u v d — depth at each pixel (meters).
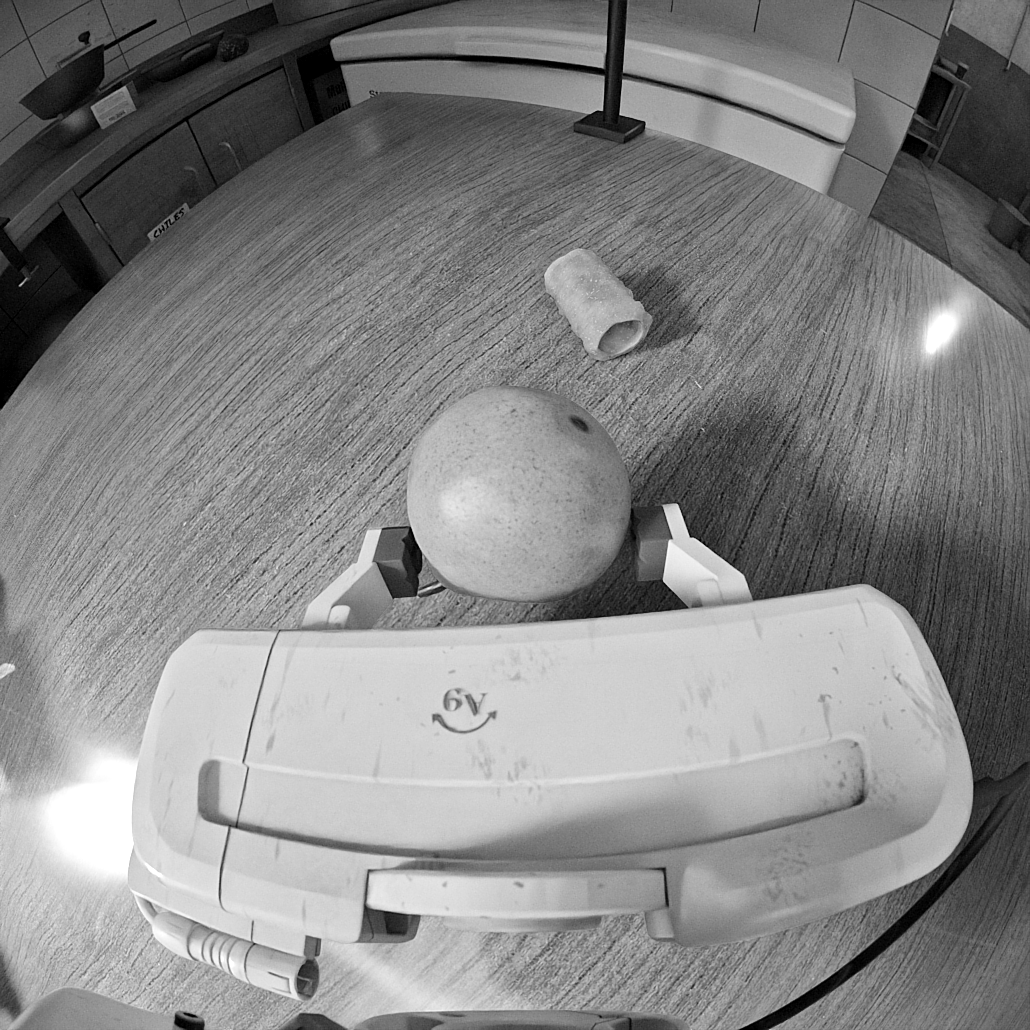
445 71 0.572
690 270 0.300
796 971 0.129
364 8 0.626
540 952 0.147
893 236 0.339
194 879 0.065
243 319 0.302
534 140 0.398
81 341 0.324
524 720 0.091
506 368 0.266
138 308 0.329
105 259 0.549
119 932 0.134
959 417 0.246
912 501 0.223
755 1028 0.069
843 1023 0.107
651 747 0.084
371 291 0.302
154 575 0.223
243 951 0.063
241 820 0.079
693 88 0.442
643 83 0.472
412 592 0.151
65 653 0.203
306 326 0.292
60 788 0.168
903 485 0.227
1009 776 0.066
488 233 0.323
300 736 0.092
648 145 0.393
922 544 0.212
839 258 0.314
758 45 0.483
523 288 0.294
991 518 0.214
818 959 0.130
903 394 0.254
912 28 0.386
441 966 0.145
